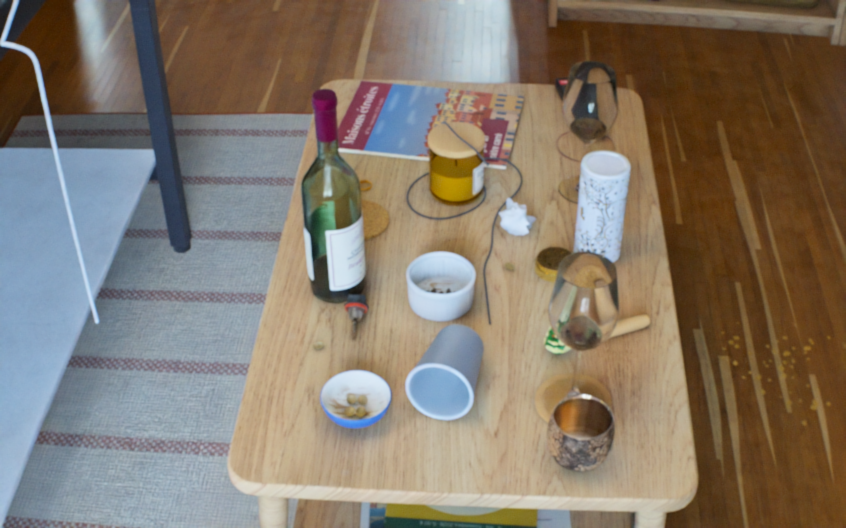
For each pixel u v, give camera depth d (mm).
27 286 1885
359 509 1614
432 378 1418
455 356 1359
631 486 1302
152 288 2223
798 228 2343
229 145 2588
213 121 2667
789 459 1875
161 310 2174
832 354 2060
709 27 3002
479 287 1564
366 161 1790
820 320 2130
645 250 1618
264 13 3082
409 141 1818
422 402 1389
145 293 2213
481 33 2970
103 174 2123
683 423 1372
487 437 1363
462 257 1537
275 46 2938
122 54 2938
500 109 1886
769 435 1917
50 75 2873
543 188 1730
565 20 3024
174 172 2169
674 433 1361
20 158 2175
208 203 2425
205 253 2300
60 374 1733
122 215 2026
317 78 2809
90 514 1809
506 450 1347
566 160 1785
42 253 1951
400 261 1607
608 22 3017
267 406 1406
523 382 1429
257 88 2781
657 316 1515
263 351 1478
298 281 1579
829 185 2458
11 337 1792
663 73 2814
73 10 3152
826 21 2903
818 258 2269
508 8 3077
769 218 2368
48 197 2074
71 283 1889
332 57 2886
